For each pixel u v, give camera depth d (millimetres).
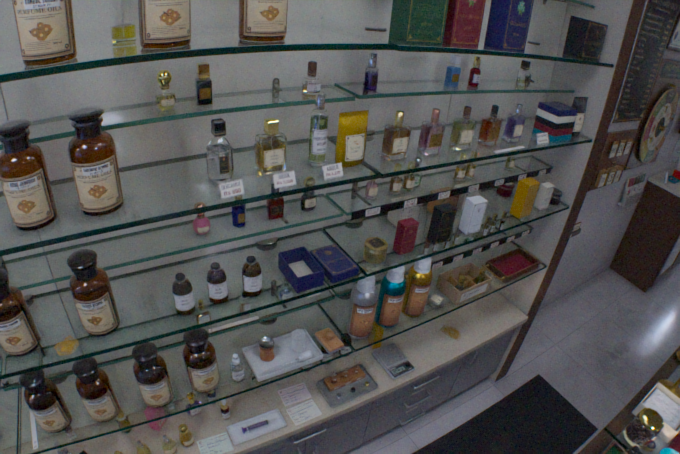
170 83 893
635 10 1190
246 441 1295
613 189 2437
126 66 825
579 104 1381
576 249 2547
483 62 1322
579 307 2735
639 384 2132
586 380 2174
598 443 957
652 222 2768
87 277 808
